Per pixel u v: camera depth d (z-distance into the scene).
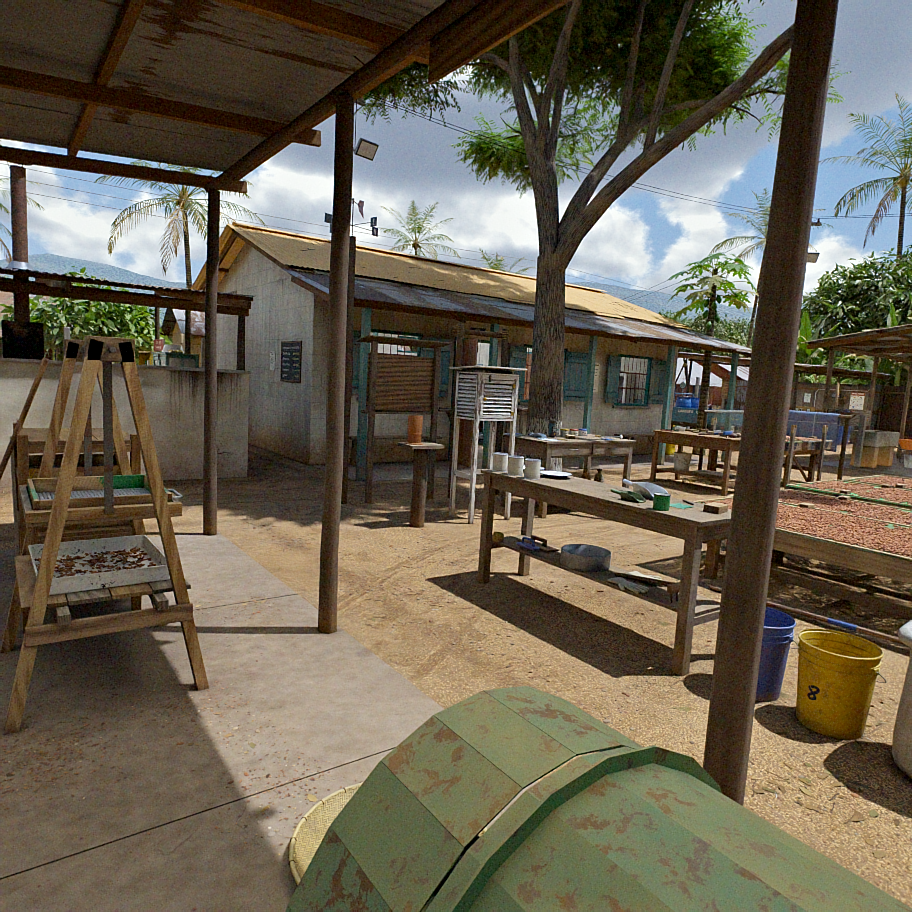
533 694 0.620
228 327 12.437
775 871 0.400
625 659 3.322
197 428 7.746
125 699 2.646
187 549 4.827
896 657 3.548
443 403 10.690
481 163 12.756
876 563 3.878
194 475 7.799
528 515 4.598
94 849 1.829
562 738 0.535
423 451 5.880
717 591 4.530
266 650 3.180
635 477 10.139
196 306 7.595
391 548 5.190
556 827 0.442
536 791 0.474
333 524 3.339
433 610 3.864
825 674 2.651
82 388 2.350
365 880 0.475
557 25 10.036
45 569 2.359
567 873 0.412
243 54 3.216
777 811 2.174
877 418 20.994
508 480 4.212
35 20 2.860
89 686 2.735
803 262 1.386
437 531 5.850
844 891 0.393
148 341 21.404
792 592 4.624
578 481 4.108
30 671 2.375
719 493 9.001
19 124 4.146
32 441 3.128
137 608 3.507
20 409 6.694
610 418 13.139
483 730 0.548
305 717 2.587
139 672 2.882
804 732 2.697
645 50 9.593
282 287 10.110
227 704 2.652
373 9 2.765
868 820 2.154
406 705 2.726
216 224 4.958
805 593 4.617
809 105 1.340
